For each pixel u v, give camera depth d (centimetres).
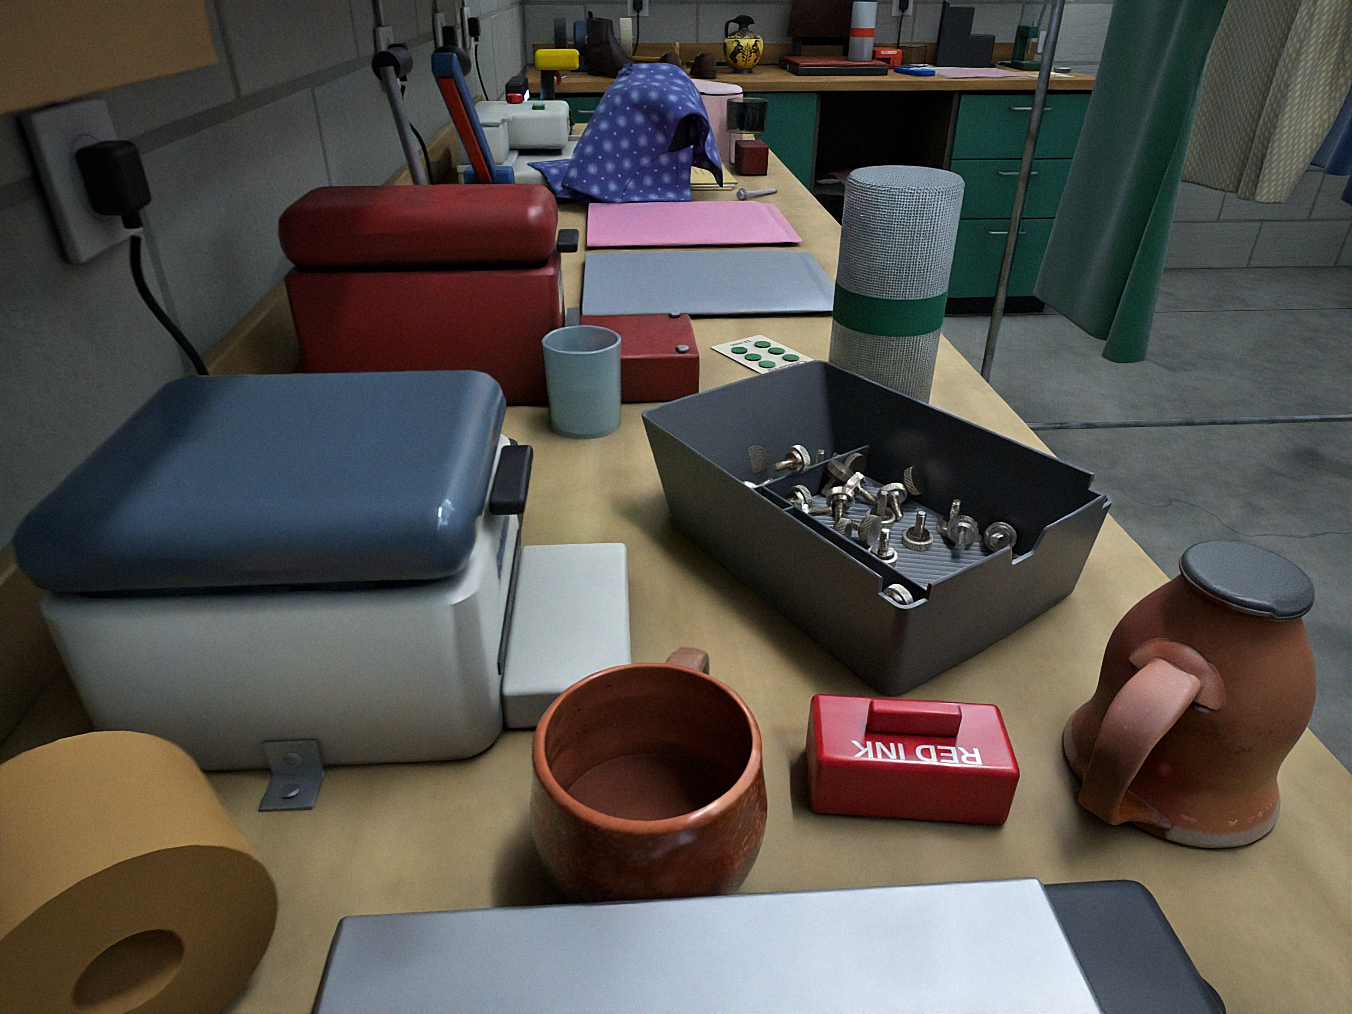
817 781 38.9
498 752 43.3
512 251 70.7
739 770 38.2
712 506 54.9
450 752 42.1
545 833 33.6
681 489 57.7
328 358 74.2
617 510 62.7
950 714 38.6
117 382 58.4
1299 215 415.3
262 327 77.3
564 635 46.6
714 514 55.1
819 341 91.4
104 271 57.3
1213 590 35.3
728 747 38.3
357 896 36.5
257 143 82.9
